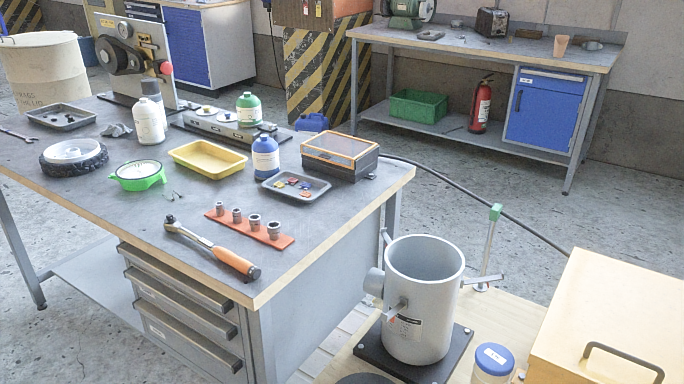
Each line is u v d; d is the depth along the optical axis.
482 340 1.375
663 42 3.086
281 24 3.790
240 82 5.296
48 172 1.476
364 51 4.227
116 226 1.243
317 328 1.460
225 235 1.207
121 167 1.448
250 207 1.327
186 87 5.063
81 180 1.461
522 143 3.169
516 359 1.315
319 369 1.694
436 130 3.674
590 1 3.220
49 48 3.459
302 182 1.429
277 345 1.287
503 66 3.723
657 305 1.056
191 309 1.221
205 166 1.541
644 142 3.384
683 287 1.109
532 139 3.120
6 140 1.726
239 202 1.351
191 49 4.692
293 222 1.261
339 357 1.318
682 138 3.245
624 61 3.251
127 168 1.452
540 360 0.927
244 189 1.417
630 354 0.934
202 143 1.649
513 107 3.104
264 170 1.445
